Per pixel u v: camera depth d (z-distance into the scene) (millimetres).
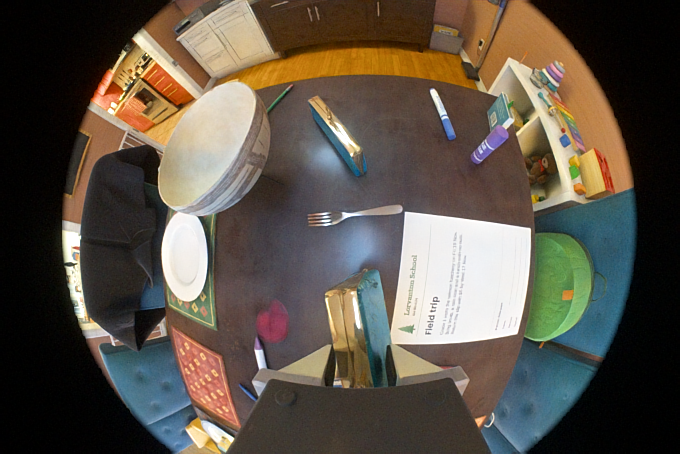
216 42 899
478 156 269
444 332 255
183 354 291
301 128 335
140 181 304
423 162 300
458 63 1173
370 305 104
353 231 296
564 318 161
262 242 310
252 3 593
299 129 335
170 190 181
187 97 1368
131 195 292
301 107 345
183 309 307
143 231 346
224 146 255
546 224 398
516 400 263
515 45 452
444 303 264
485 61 861
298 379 59
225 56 1130
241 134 251
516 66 370
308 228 304
